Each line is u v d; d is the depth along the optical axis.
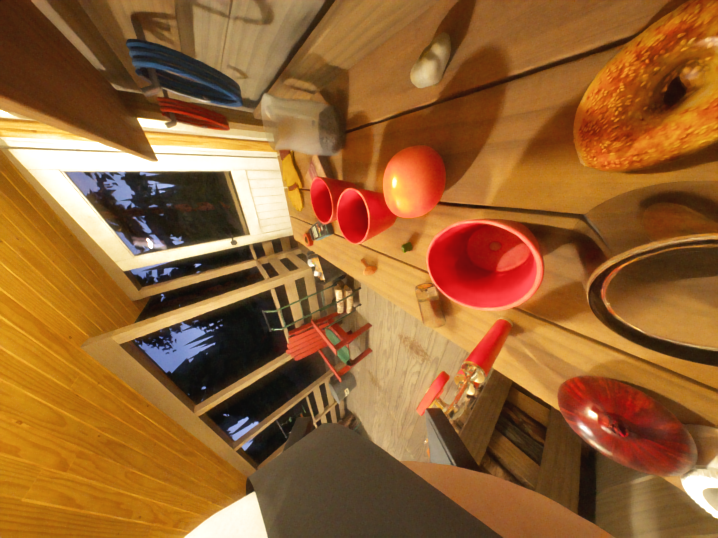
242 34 0.314
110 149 1.246
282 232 2.357
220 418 6.805
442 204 0.282
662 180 0.140
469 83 0.210
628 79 0.123
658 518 0.461
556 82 0.163
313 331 2.332
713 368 0.148
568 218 0.184
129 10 0.208
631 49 0.120
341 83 0.361
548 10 0.155
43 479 0.846
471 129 0.222
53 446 0.914
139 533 1.157
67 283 1.243
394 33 0.251
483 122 0.211
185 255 1.816
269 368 2.333
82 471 0.990
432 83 0.227
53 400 0.972
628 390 0.171
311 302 2.405
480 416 0.806
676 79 0.125
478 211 0.244
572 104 0.160
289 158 0.643
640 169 0.136
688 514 0.418
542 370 0.245
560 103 0.165
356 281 2.202
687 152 0.118
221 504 2.063
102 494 1.041
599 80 0.136
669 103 0.129
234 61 0.386
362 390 3.352
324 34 0.251
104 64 0.386
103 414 1.186
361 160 0.386
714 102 0.105
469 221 0.175
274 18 0.284
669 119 0.118
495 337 0.226
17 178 1.161
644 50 0.116
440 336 1.421
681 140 0.116
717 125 0.107
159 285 1.863
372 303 2.072
